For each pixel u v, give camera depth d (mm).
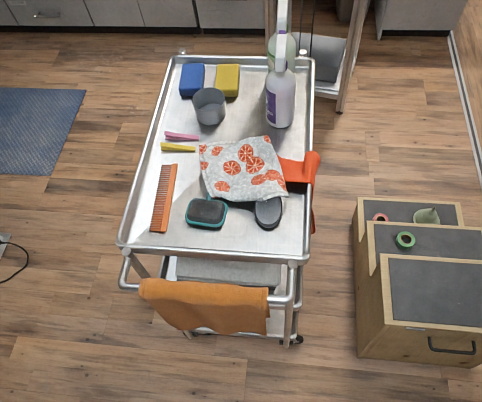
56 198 2035
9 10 2548
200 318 958
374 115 2175
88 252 1867
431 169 1974
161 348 1623
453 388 1479
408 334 1202
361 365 1540
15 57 2634
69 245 1892
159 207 971
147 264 1816
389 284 1197
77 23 2575
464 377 1496
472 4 2599
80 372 1596
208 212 941
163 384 1553
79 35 2708
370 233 1465
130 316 1698
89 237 1907
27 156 2178
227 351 1600
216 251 873
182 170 1029
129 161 2126
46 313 1730
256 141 996
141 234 942
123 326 1679
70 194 2042
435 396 1470
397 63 2368
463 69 2307
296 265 839
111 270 1812
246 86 1169
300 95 1136
